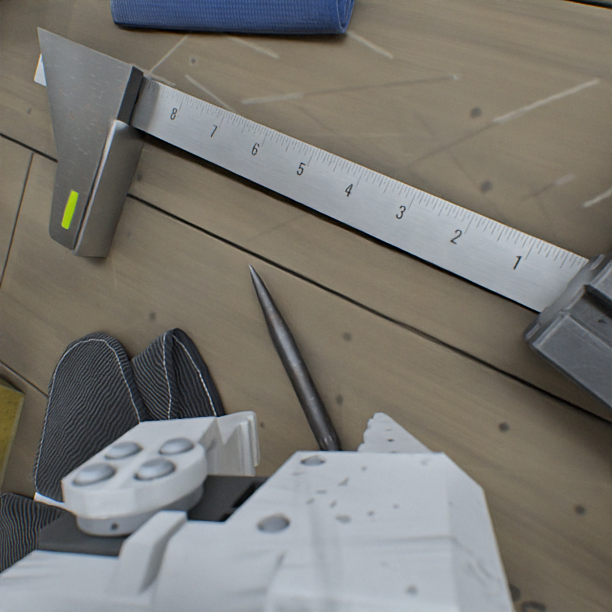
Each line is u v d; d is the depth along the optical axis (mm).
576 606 175
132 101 225
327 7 187
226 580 51
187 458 74
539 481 177
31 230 280
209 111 215
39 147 273
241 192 222
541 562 179
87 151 229
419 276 191
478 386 184
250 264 216
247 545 53
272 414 221
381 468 71
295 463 76
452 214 180
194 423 94
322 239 207
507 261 174
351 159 200
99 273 260
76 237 235
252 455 138
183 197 235
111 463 74
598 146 164
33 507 274
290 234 213
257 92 216
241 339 226
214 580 51
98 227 242
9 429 289
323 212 199
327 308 208
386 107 193
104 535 66
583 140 166
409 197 186
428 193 188
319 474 71
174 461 73
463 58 180
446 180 185
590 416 171
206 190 230
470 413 186
